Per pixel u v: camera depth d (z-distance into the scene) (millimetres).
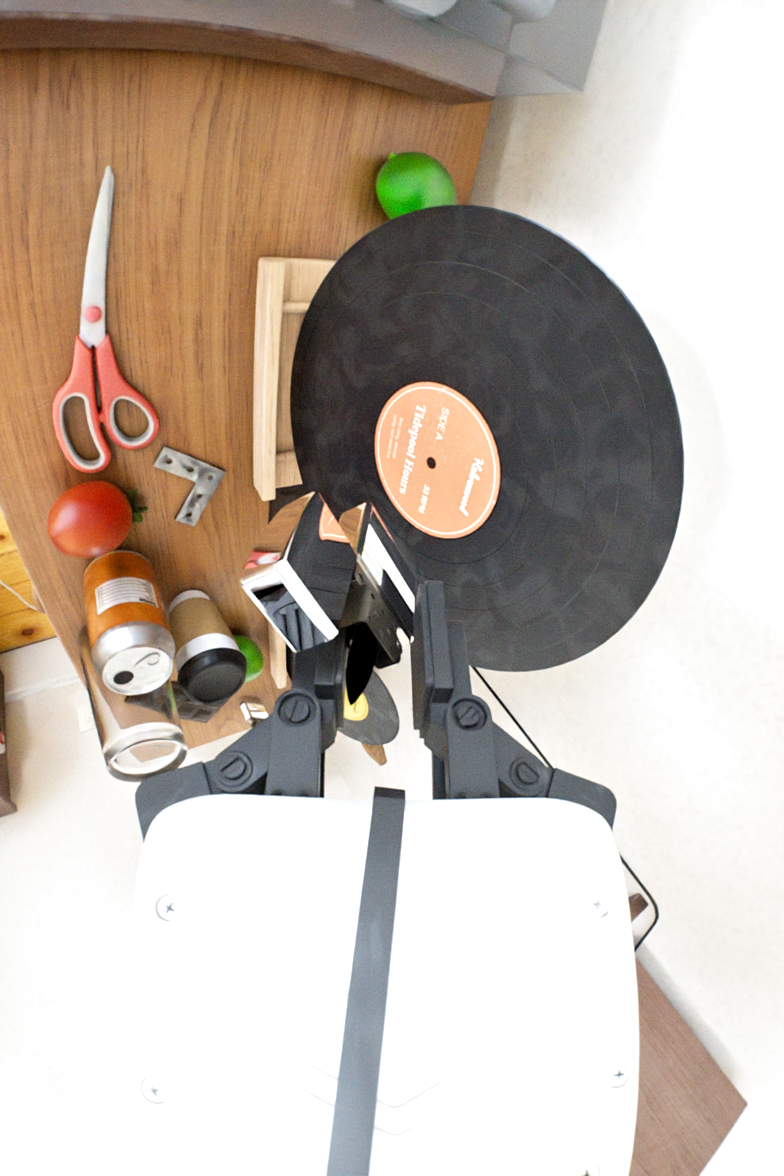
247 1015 60
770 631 247
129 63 140
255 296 293
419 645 139
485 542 286
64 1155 422
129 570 351
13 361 229
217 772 106
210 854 78
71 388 257
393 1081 56
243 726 670
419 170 238
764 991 268
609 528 225
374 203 281
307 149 230
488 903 77
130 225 214
